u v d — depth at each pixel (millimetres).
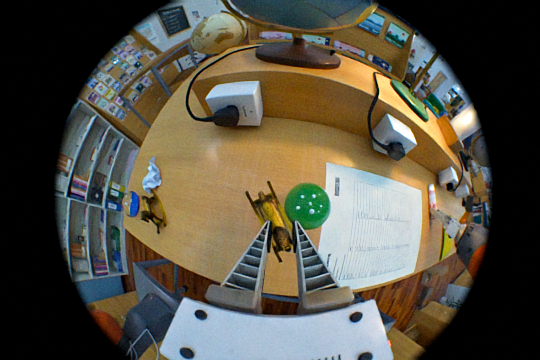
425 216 223
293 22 73
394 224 228
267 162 265
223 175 263
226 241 237
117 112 518
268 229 132
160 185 266
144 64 500
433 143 147
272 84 195
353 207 242
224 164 268
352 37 586
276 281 219
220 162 269
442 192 231
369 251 221
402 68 536
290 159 265
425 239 207
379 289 836
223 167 267
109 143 688
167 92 593
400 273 197
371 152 266
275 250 180
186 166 272
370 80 166
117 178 1000
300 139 274
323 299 54
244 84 183
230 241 237
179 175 268
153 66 303
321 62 149
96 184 575
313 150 268
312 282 75
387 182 250
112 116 456
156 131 310
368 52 713
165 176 270
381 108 169
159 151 288
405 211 232
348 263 220
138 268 363
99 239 570
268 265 227
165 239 238
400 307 696
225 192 256
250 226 242
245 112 220
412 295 705
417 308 587
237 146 275
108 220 814
